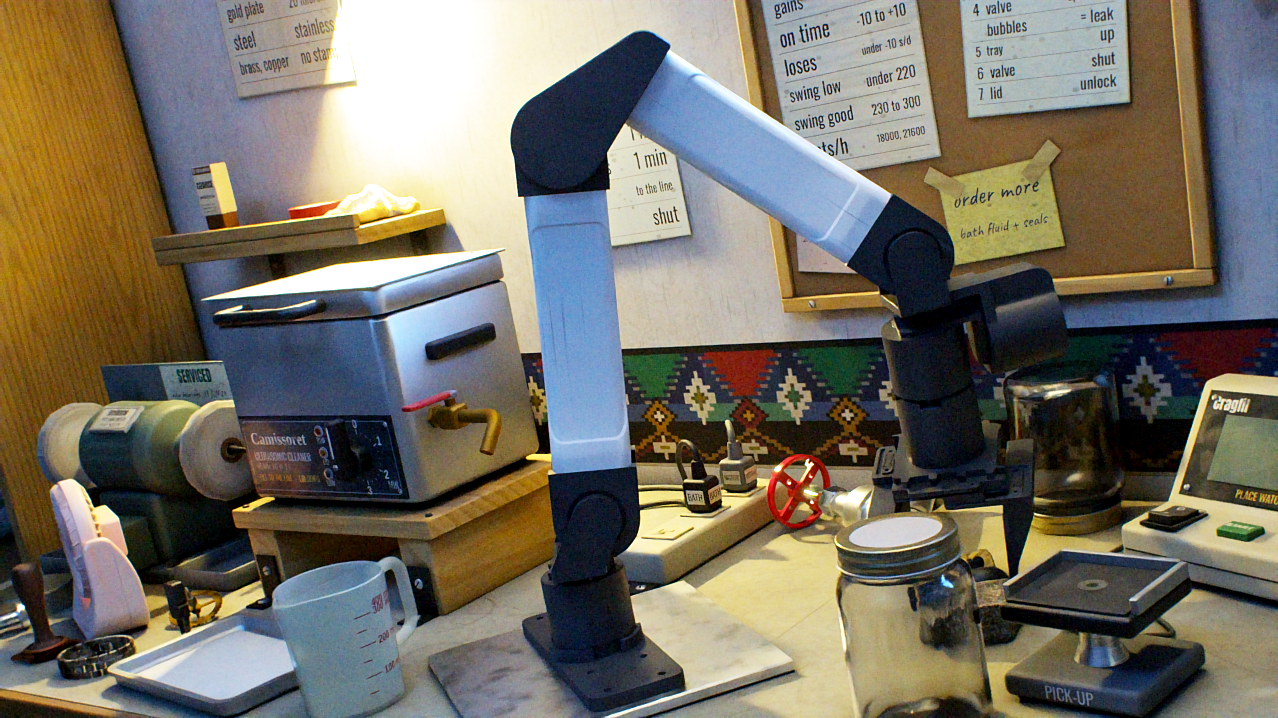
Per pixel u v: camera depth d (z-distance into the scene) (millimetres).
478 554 1332
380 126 1701
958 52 1253
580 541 1053
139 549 1565
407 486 1294
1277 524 1046
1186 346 1218
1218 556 1038
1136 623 877
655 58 980
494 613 1284
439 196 1677
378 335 1263
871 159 1326
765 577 1249
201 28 1836
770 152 1016
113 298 1910
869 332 1391
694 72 1000
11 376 1808
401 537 1298
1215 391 1127
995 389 1330
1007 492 1067
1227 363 1203
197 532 1599
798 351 1445
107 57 1908
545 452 1691
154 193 1956
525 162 991
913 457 1093
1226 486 1093
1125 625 876
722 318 1488
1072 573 955
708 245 1473
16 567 1377
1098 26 1177
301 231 1630
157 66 1907
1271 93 1129
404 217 1631
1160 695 896
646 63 980
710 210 1460
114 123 1914
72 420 1674
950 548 878
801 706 990
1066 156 1223
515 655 1148
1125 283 1217
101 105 1901
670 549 1272
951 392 1058
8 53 1811
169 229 1972
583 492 1053
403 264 1390
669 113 1003
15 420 1811
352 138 1734
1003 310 1048
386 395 1276
